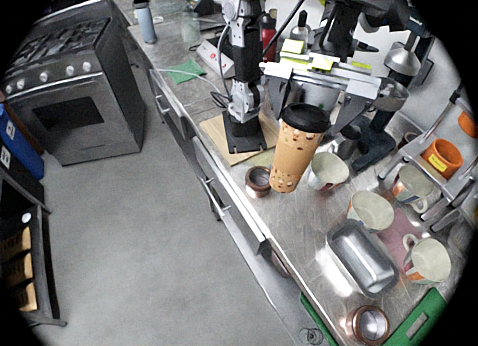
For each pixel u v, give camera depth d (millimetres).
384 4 180
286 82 335
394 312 439
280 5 1050
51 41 1382
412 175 612
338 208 597
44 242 1446
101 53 1284
